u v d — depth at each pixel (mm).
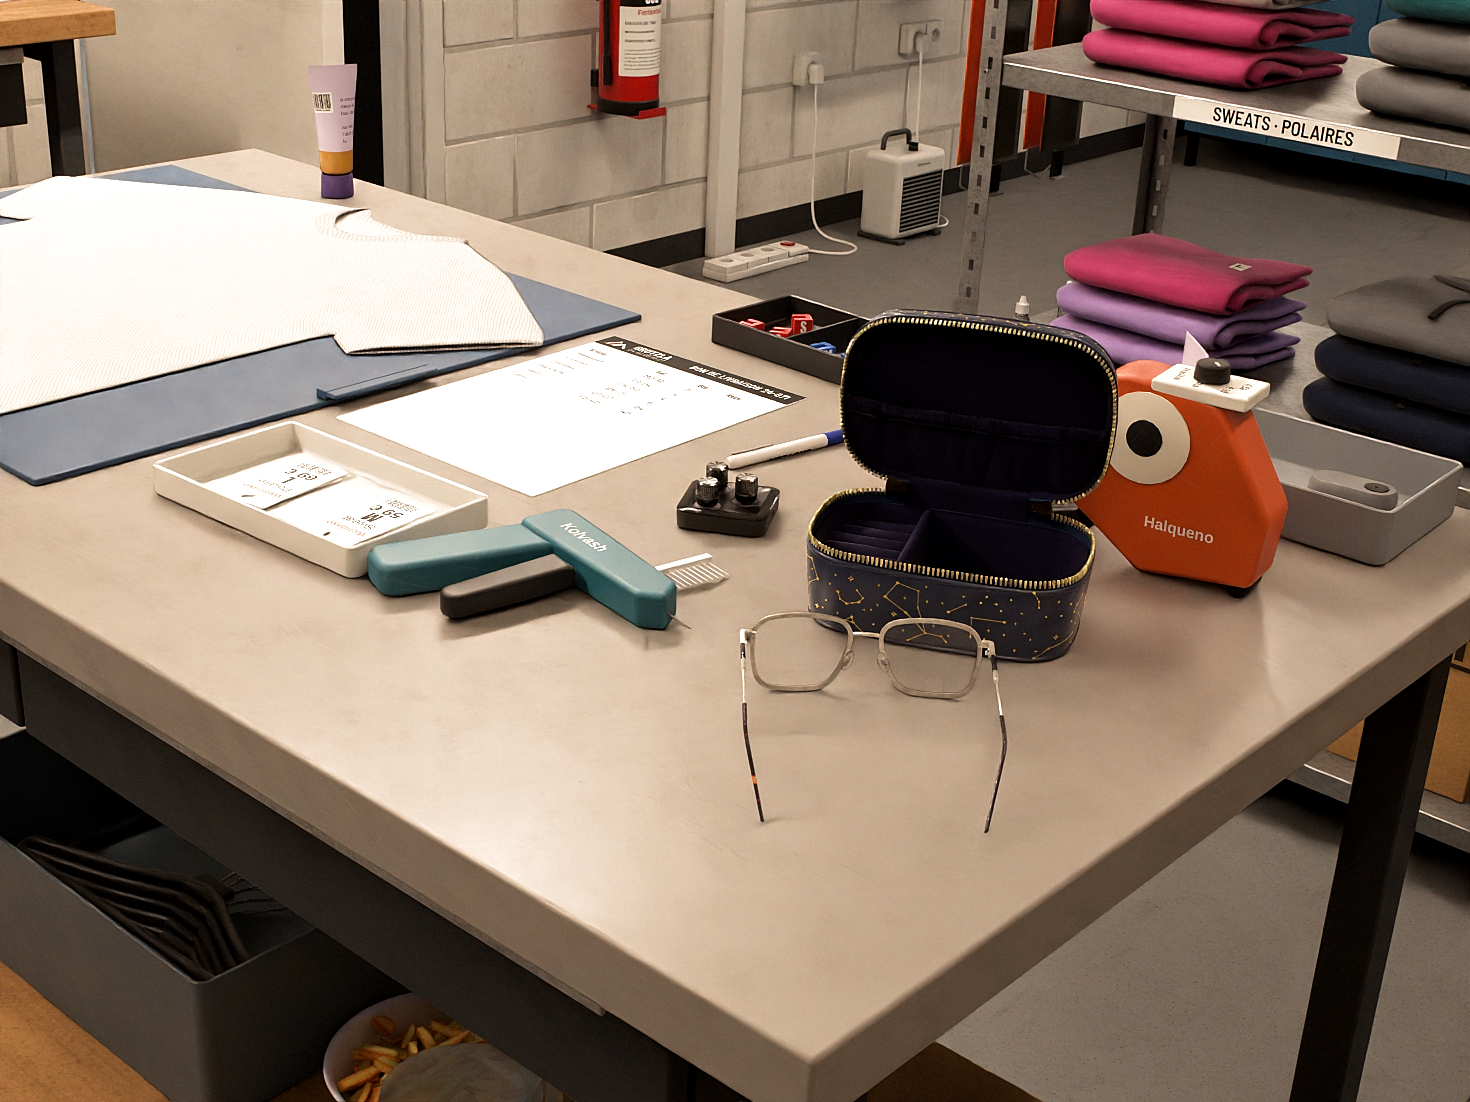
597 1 4695
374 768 997
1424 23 2334
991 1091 1526
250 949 1978
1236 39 2478
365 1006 1832
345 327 1629
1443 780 2560
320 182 2113
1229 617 1206
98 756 1293
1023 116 6211
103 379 1487
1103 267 2701
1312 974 2398
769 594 1208
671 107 4999
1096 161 6552
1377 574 1276
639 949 865
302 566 1216
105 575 1191
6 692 1361
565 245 1923
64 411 1431
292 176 2132
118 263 1767
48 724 1330
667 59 4933
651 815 967
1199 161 6622
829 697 1088
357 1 4783
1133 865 982
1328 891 2568
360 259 1811
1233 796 1054
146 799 1263
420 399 1498
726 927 883
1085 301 2735
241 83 3374
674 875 920
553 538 1213
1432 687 1380
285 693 1065
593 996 890
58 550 1222
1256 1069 2227
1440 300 2479
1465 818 2519
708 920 888
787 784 1000
